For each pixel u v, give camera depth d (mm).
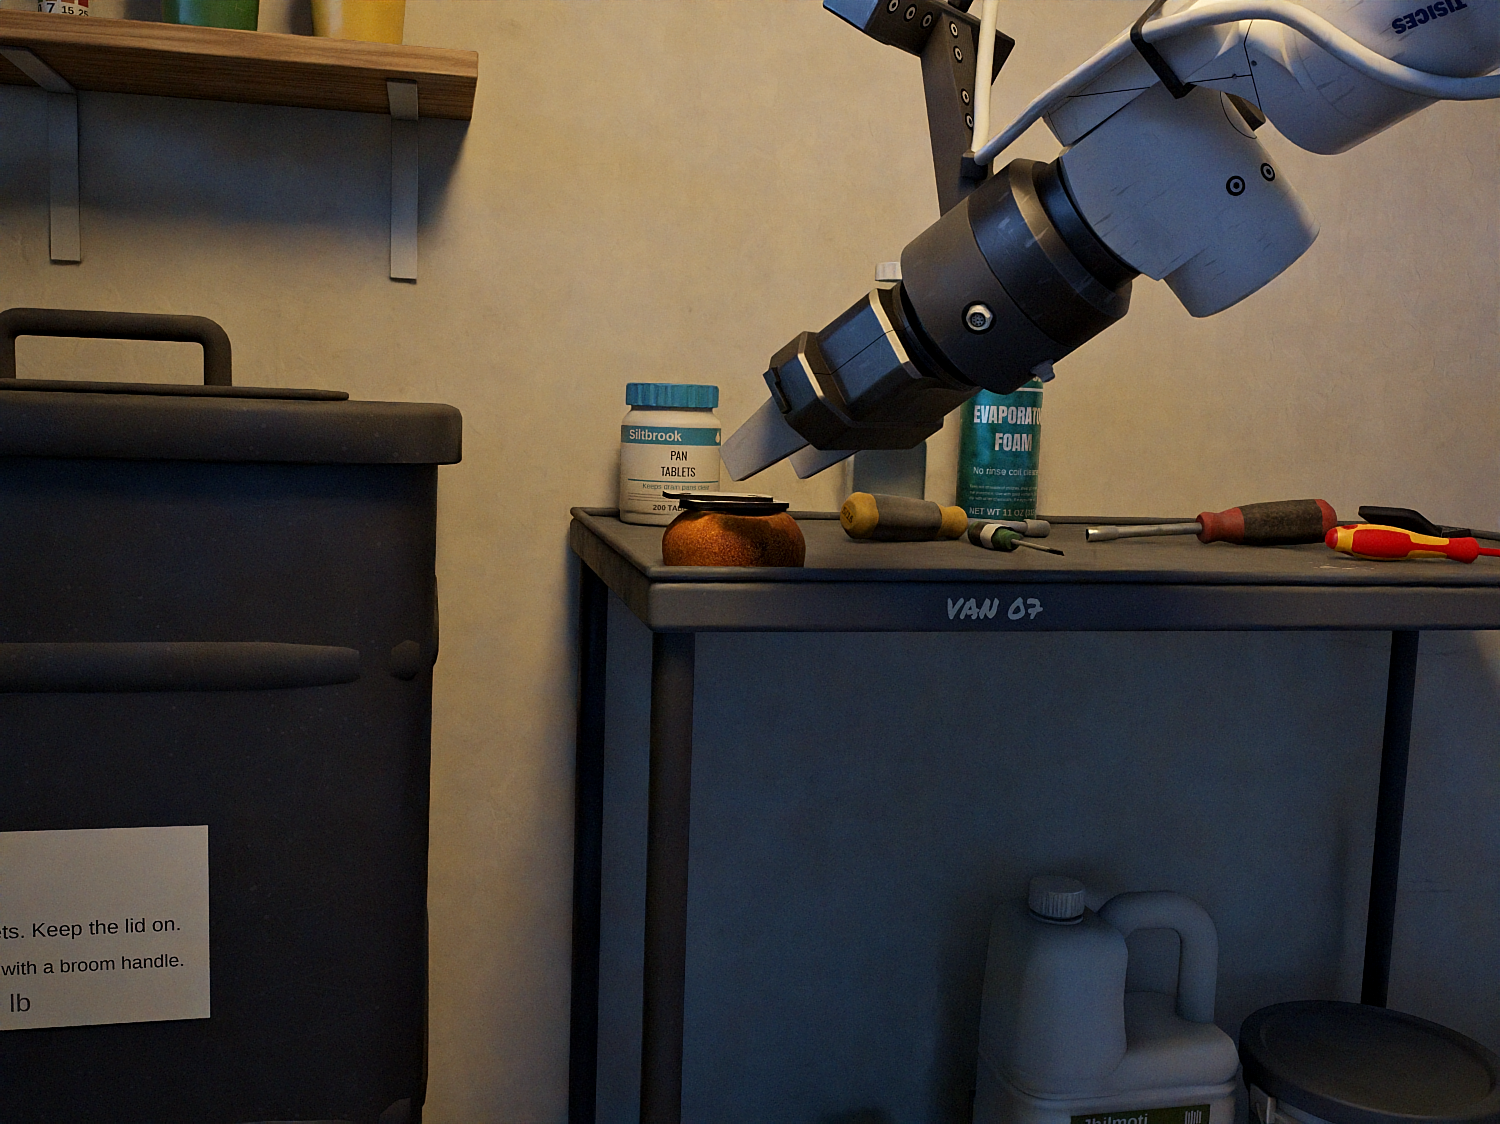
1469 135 1265
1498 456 1311
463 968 1144
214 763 684
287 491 675
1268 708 1286
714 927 1189
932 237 641
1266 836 1302
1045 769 1242
